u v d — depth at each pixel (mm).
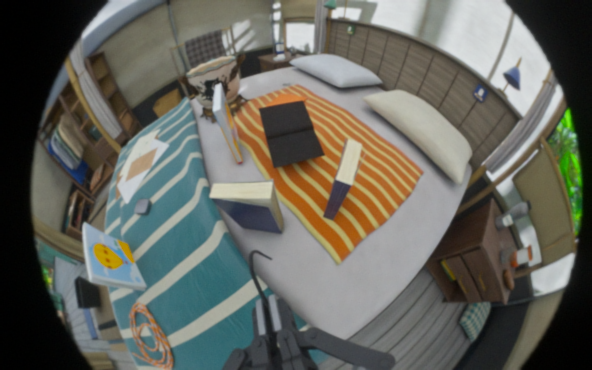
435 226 404
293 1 808
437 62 456
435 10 231
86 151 626
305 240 384
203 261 334
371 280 335
